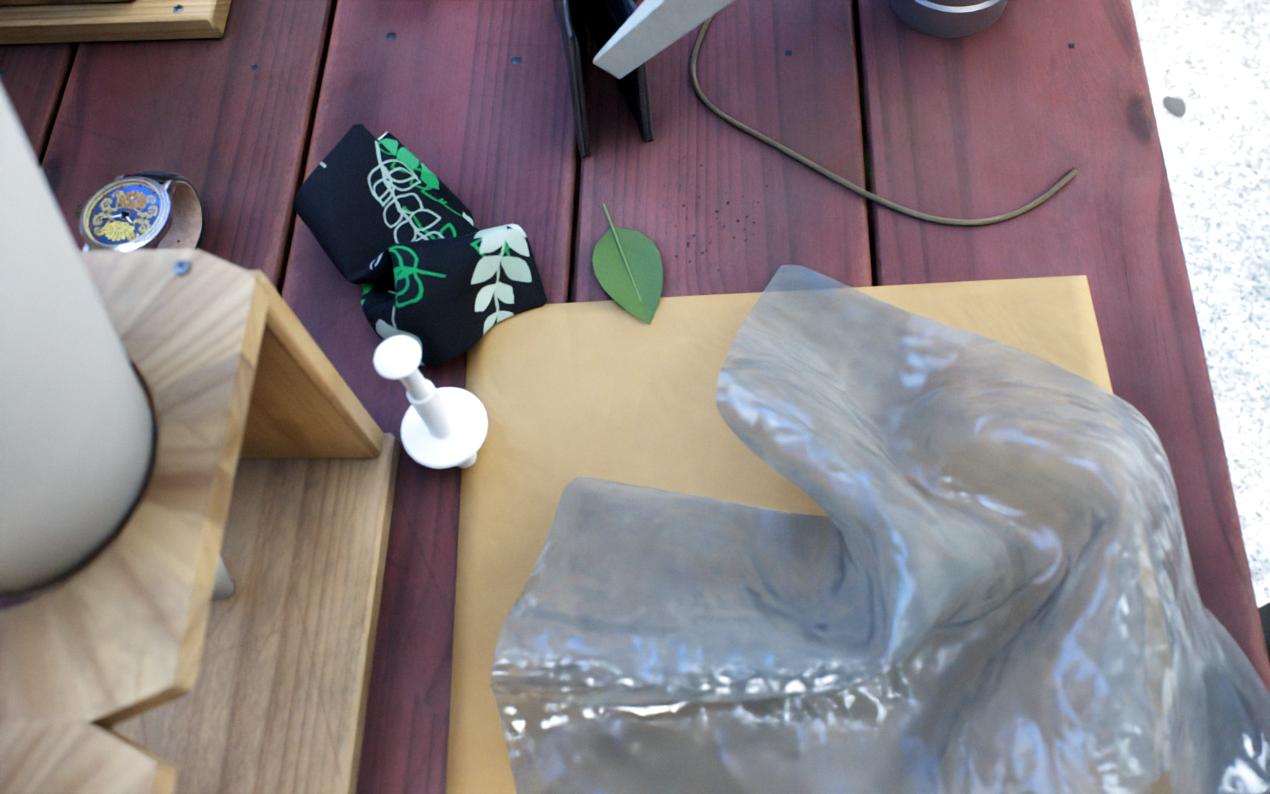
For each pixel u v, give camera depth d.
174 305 0.341
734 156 0.556
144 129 0.591
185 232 0.556
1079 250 0.520
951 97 0.562
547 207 0.552
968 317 0.509
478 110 0.581
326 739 0.436
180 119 0.592
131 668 0.294
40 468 0.255
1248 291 1.299
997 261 0.520
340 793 0.427
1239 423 1.232
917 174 0.544
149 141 0.588
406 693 0.456
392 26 0.610
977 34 0.578
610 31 0.545
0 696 0.294
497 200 0.556
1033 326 0.504
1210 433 0.477
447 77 0.592
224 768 0.434
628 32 0.475
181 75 0.605
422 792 0.439
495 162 0.566
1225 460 0.472
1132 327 0.501
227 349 0.333
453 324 0.495
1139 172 0.535
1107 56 0.566
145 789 0.281
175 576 0.304
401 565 0.479
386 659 0.462
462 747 0.444
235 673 0.450
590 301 0.527
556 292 0.531
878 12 0.589
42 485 0.260
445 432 0.475
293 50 0.607
